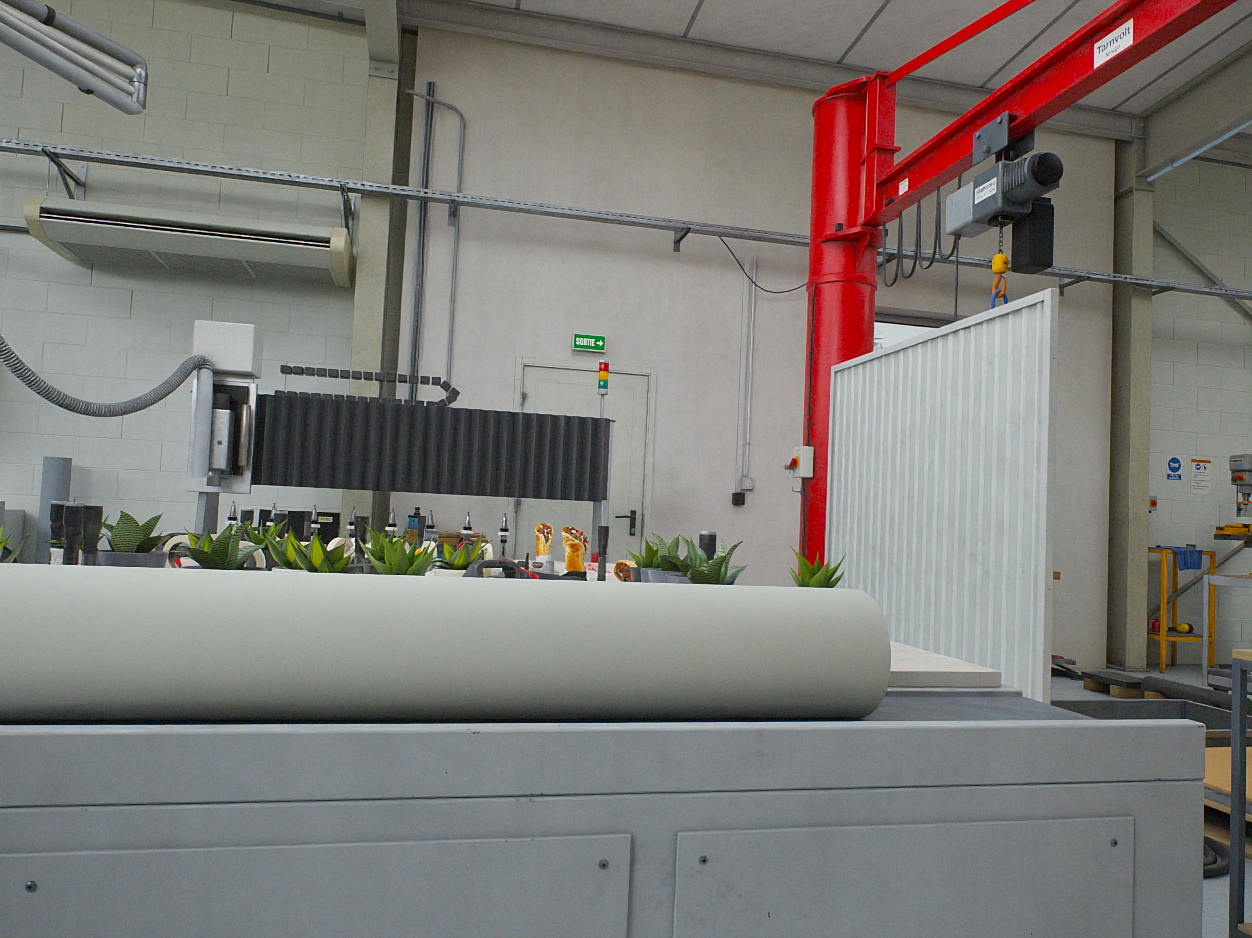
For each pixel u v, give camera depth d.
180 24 6.058
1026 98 3.963
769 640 1.089
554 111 6.352
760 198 6.674
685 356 6.495
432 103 6.160
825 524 5.431
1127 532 7.103
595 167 6.402
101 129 5.923
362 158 6.290
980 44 6.387
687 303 6.514
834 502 5.262
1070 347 7.218
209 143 6.069
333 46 6.276
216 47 6.104
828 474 5.342
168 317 5.970
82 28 3.903
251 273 5.949
